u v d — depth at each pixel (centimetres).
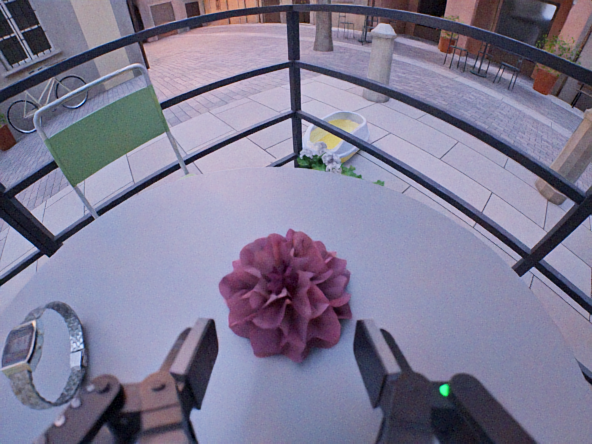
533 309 14.7
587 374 45.4
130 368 12.6
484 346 13.5
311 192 24.3
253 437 10.5
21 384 6.7
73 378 10.6
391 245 19.9
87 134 45.8
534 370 11.5
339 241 20.3
